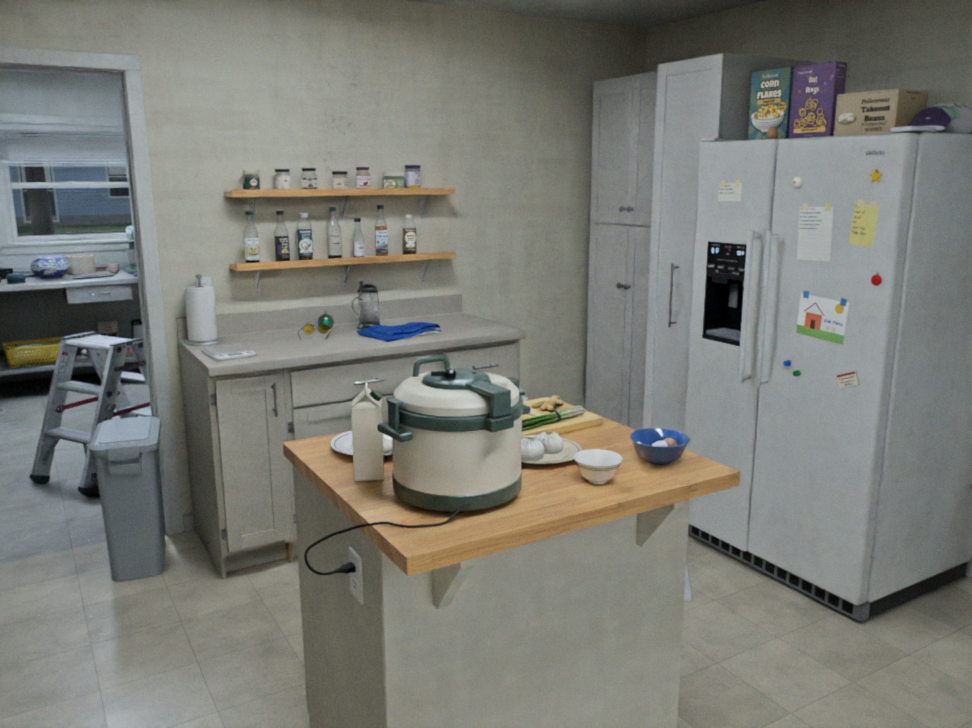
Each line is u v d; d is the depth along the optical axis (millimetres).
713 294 3391
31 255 6490
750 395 3229
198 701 2551
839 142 2761
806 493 3047
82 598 3179
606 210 4397
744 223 3156
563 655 1994
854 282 2772
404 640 1743
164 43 3359
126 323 6947
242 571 3393
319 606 2111
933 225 2709
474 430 1667
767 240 2996
